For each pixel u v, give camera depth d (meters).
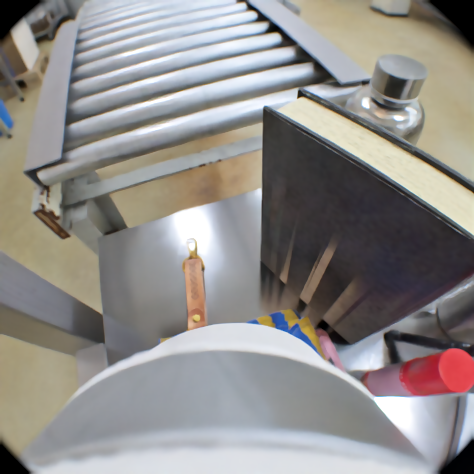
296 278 0.294
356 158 0.138
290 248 0.260
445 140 1.420
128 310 0.330
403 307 0.178
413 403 0.252
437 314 0.297
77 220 0.483
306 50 0.464
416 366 0.178
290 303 0.320
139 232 0.390
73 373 0.931
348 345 0.290
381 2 2.452
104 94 0.457
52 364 0.951
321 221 0.193
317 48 0.462
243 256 0.357
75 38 0.577
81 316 0.327
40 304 0.254
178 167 0.520
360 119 0.155
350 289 0.219
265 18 0.603
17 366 0.950
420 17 2.541
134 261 0.365
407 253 0.146
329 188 0.165
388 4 2.379
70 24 0.642
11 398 0.885
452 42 2.185
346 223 0.173
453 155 1.356
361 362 0.279
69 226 0.473
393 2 2.334
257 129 1.556
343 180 0.152
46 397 0.888
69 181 0.535
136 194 1.362
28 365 0.951
